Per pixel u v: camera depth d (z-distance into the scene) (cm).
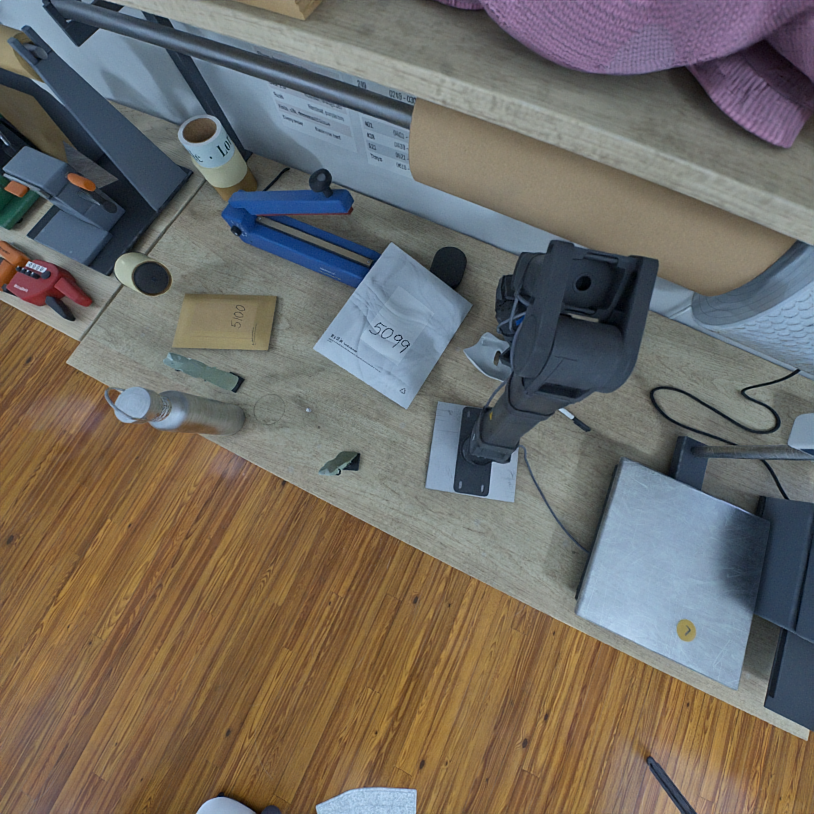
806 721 44.3
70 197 61.1
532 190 32.1
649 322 66.4
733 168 16.6
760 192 16.4
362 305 58.1
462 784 115.6
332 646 126.8
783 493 55.7
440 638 127.6
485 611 130.0
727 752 117.4
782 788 114.2
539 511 57.2
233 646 126.6
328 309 66.9
